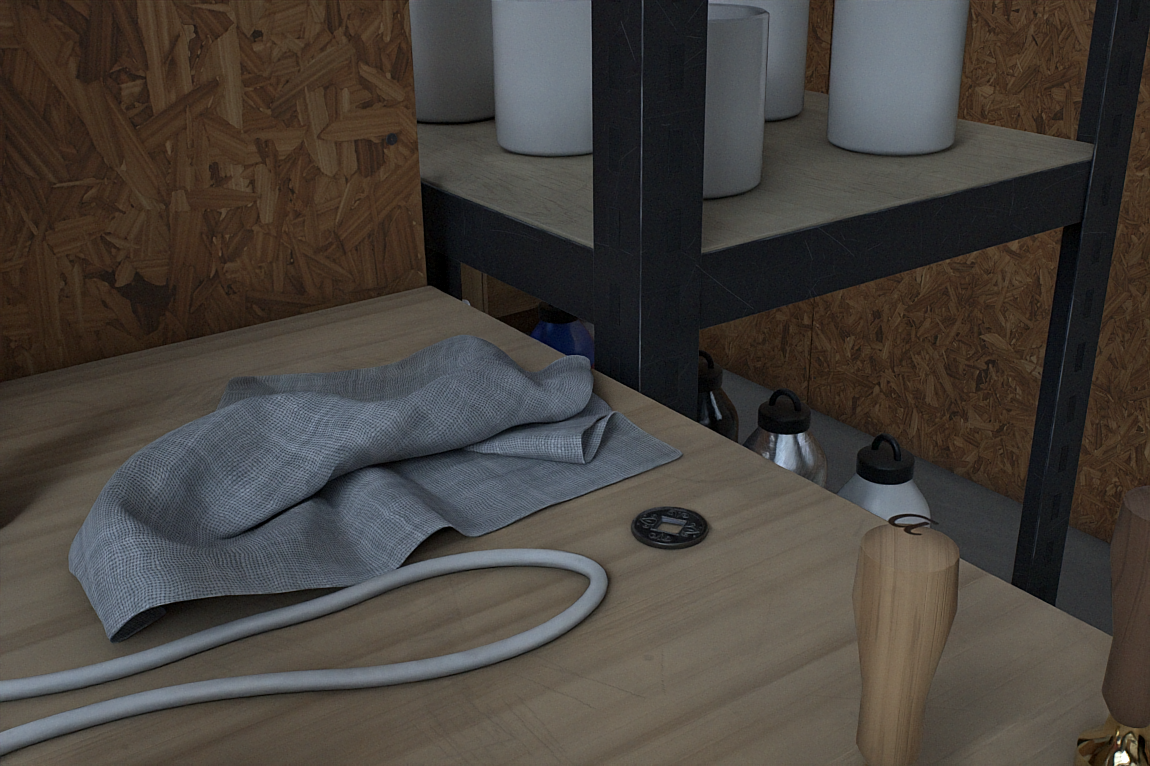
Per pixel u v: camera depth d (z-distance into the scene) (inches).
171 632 15.63
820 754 13.33
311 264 26.43
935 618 10.97
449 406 18.98
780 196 27.37
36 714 14.17
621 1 21.51
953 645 15.11
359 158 26.30
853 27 29.99
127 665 14.70
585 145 31.09
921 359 95.31
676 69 21.91
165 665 15.00
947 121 30.58
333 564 16.55
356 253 26.97
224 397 22.23
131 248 24.10
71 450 20.50
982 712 13.93
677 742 13.55
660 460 19.70
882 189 27.78
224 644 15.38
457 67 34.50
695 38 21.96
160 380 23.19
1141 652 12.12
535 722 13.90
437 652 15.15
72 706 14.30
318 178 25.90
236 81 24.26
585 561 16.60
